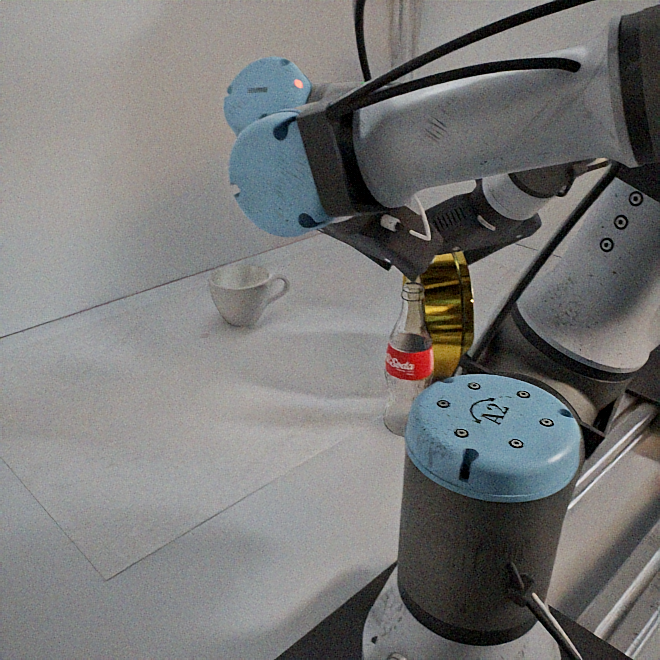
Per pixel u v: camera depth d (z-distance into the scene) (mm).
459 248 694
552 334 403
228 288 933
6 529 623
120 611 543
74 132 931
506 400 364
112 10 911
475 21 1207
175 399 815
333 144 312
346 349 926
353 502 658
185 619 536
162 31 971
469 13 1210
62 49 882
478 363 448
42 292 977
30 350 921
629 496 665
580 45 283
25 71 859
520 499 322
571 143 287
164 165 1048
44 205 936
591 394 412
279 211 345
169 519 635
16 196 905
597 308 393
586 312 396
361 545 608
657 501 659
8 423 770
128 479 685
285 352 918
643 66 254
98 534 617
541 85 283
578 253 397
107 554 595
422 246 587
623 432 692
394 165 327
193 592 560
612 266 380
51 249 965
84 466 703
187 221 1113
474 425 344
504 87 292
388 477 691
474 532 335
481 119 298
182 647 514
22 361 894
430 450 334
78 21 884
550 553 356
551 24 1110
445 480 331
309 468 703
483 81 300
